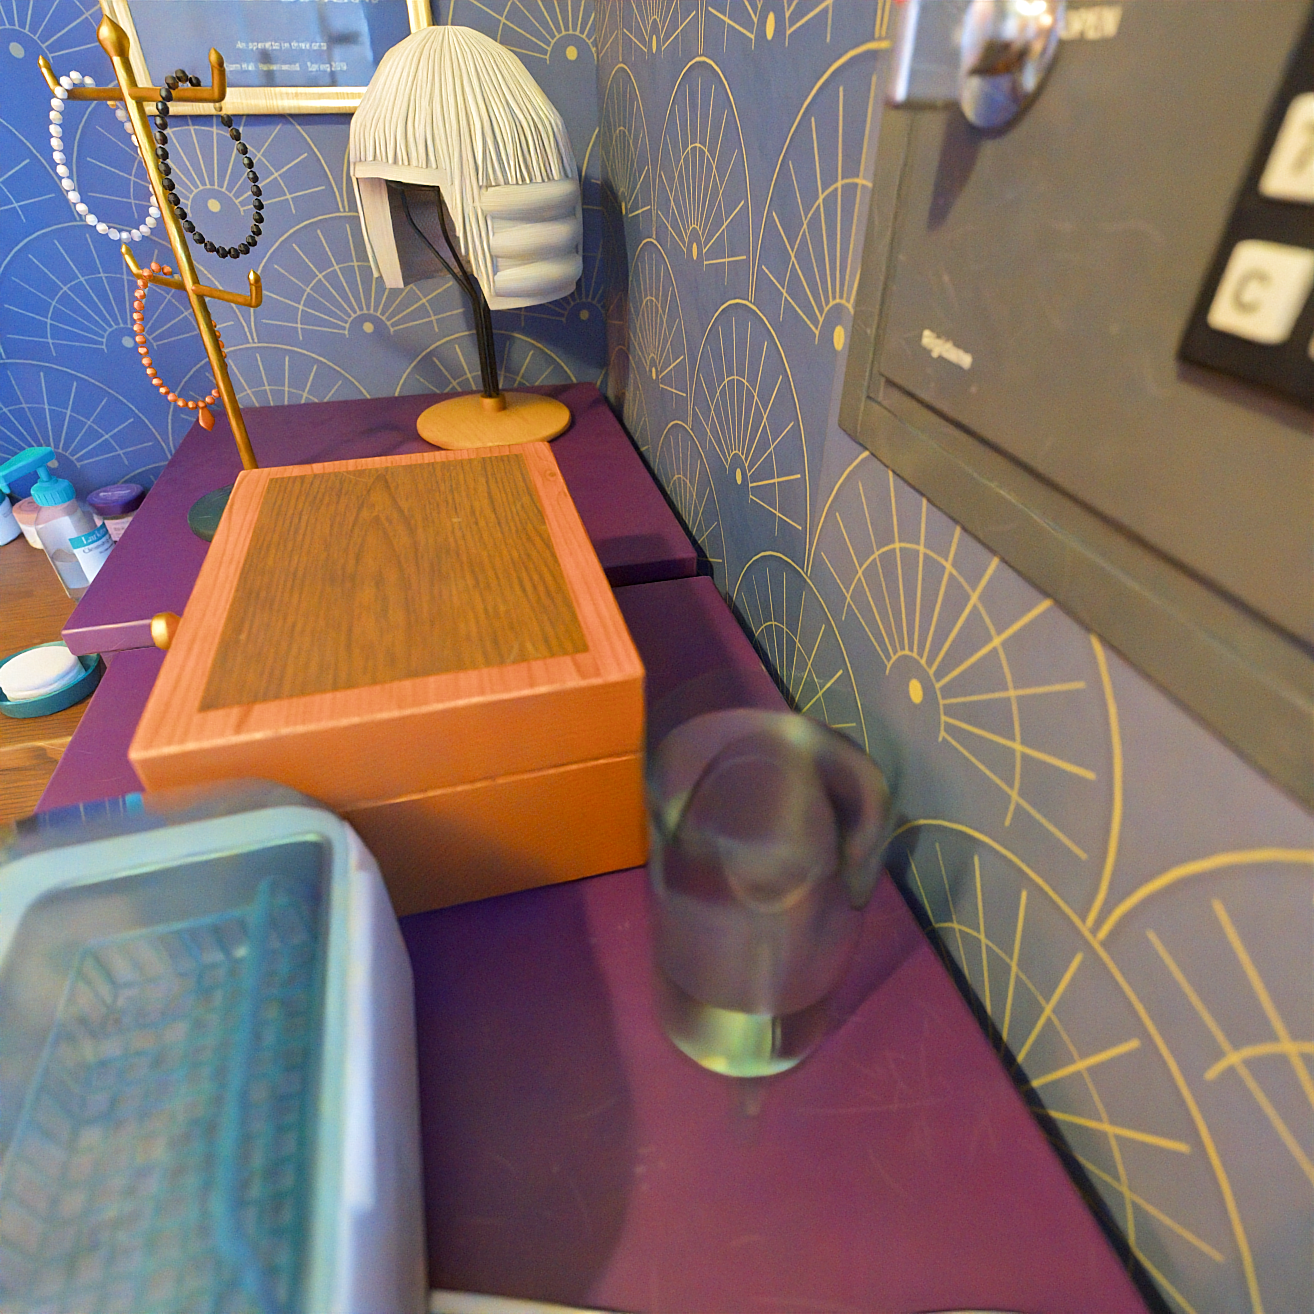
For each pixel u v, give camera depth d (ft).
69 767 1.454
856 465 1.327
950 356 0.984
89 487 3.161
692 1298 0.821
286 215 2.794
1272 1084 0.719
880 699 1.366
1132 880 0.852
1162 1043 0.843
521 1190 0.902
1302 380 0.553
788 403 1.565
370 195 2.387
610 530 2.227
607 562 2.081
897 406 1.159
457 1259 0.848
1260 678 0.658
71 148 2.543
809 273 1.393
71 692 2.121
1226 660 0.686
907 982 1.112
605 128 2.760
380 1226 0.649
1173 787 0.781
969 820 1.148
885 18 1.061
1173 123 0.646
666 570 2.129
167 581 1.996
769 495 1.739
